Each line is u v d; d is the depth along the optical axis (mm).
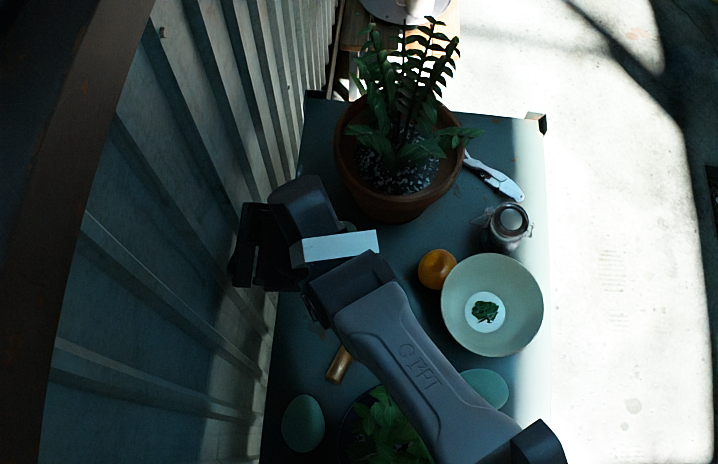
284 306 812
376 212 807
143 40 416
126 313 441
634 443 1534
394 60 2021
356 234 531
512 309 807
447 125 792
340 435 656
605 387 1600
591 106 1986
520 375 787
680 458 1514
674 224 1816
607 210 1826
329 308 476
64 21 275
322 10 1603
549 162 1885
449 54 586
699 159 1926
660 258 1767
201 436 689
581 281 1727
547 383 783
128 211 433
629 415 1567
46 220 260
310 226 520
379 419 576
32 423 246
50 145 257
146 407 492
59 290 278
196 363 658
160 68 455
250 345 998
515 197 891
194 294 636
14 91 256
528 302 791
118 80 328
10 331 229
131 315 452
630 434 1545
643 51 2112
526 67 2038
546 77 2025
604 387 1600
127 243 436
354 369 782
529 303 789
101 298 392
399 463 568
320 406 761
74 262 347
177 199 519
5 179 237
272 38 939
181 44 510
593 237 1786
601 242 1780
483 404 380
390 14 1529
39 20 276
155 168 455
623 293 1716
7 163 240
